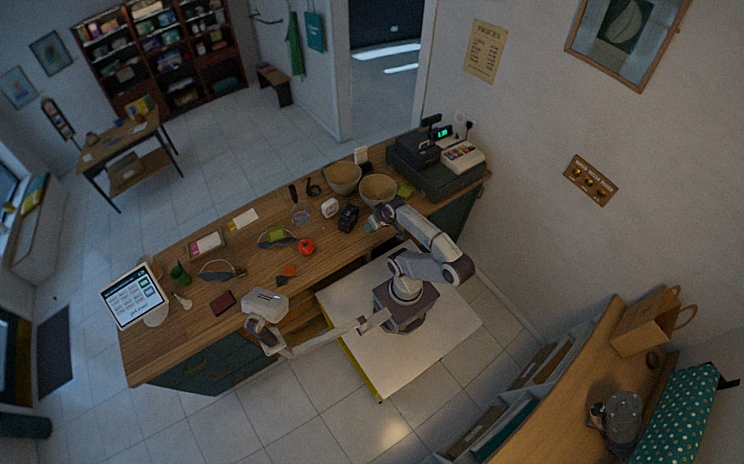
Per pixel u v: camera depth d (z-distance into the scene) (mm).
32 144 2438
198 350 978
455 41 1242
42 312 1808
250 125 3425
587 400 841
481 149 1522
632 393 640
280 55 3307
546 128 1103
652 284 920
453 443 1401
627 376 871
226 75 4022
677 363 801
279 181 2780
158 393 1578
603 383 871
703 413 416
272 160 2978
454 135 1493
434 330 1125
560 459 726
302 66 2874
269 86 4121
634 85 660
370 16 4694
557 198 1236
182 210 2572
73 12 1845
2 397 1032
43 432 1138
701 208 624
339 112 2783
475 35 1126
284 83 3399
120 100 2924
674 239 765
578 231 1205
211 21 3206
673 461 381
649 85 623
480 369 1756
